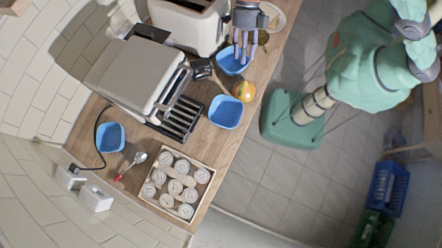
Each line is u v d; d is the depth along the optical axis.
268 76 0.642
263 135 1.455
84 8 0.407
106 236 0.286
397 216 1.124
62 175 0.357
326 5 1.903
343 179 1.450
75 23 0.410
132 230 0.369
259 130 1.537
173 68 0.336
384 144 1.484
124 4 0.548
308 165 1.478
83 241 0.229
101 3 0.454
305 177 1.456
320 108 1.012
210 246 0.527
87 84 0.367
